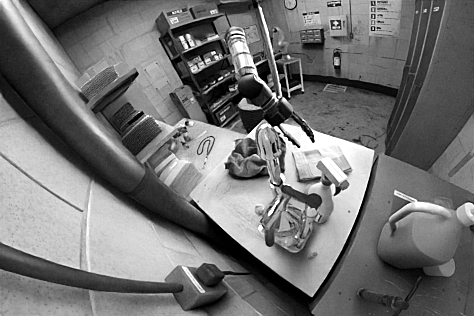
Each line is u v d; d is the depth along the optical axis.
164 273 0.211
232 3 1.865
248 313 0.255
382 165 0.456
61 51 0.613
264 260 0.414
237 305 0.269
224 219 0.562
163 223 0.443
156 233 0.338
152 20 1.411
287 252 0.408
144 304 0.113
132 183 0.316
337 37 1.959
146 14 1.298
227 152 0.951
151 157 1.293
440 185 0.276
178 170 0.808
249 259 1.107
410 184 0.353
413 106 0.644
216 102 2.610
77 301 0.052
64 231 0.095
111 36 1.147
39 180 0.094
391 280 0.218
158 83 1.998
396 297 0.116
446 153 0.523
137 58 1.577
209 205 0.629
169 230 0.433
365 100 2.136
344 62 2.271
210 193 0.672
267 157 0.161
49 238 0.070
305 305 0.621
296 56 2.937
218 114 2.653
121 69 0.960
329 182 0.294
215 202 0.630
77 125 0.183
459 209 0.089
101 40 1.079
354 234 0.383
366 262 0.289
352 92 2.423
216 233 0.682
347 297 0.249
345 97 2.376
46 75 0.105
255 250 0.446
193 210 0.540
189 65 1.998
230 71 2.466
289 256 0.398
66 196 0.134
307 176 0.543
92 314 0.055
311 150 0.619
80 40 0.875
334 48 2.187
